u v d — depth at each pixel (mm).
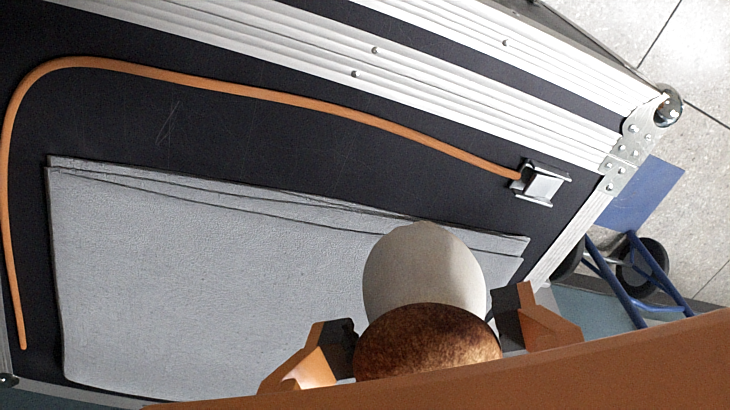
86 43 334
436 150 434
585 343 124
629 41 1100
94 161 391
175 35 342
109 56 343
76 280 459
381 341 162
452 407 120
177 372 557
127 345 526
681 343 109
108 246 435
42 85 347
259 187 429
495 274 524
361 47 366
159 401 628
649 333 117
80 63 335
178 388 560
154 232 432
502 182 466
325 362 180
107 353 527
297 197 438
